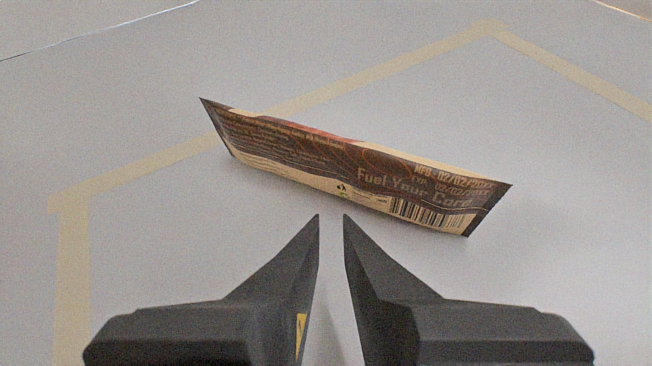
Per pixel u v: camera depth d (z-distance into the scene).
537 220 0.181
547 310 0.152
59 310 0.174
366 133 0.237
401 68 0.283
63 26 0.369
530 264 0.166
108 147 0.254
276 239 0.189
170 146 0.248
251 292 0.073
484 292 0.160
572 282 0.159
